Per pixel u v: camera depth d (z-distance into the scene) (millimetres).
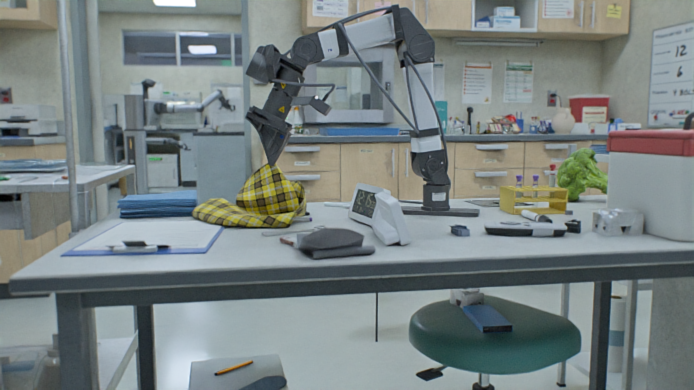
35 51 3542
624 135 1130
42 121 3328
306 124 3846
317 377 2188
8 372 1540
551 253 919
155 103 5831
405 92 3943
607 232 1062
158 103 5822
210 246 975
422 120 1287
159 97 9536
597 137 3558
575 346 1268
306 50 1211
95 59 3774
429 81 1276
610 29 3783
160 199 1306
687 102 3329
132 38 11267
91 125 3783
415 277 937
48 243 3255
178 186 9281
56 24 3515
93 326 1243
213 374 1382
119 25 9302
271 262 867
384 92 1183
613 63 4015
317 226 1159
